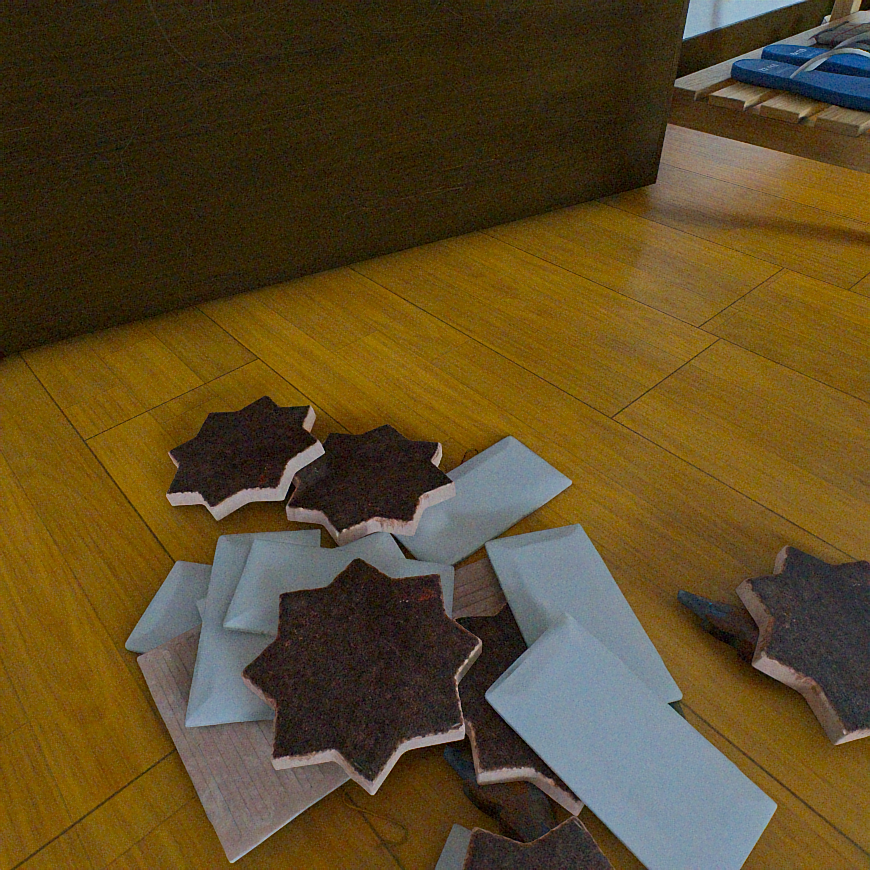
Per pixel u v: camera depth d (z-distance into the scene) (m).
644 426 0.628
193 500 0.561
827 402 0.643
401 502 0.532
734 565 0.508
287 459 0.562
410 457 0.578
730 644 0.456
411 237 0.886
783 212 0.952
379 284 0.843
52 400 0.692
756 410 0.638
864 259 0.844
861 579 0.466
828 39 1.094
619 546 0.525
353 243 0.853
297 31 0.683
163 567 0.527
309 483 0.557
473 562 0.519
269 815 0.374
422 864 0.369
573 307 0.786
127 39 0.624
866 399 0.644
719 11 1.434
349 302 0.814
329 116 0.747
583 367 0.699
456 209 0.892
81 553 0.540
